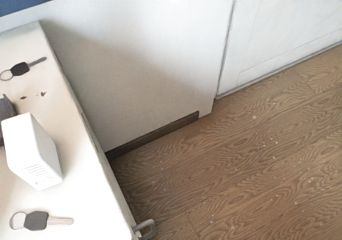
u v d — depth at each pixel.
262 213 1.128
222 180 1.194
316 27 1.318
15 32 0.570
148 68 0.902
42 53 0.543
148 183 1.191
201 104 1.247
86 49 0.735
